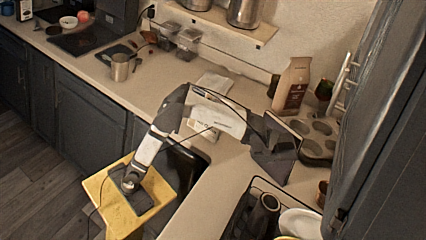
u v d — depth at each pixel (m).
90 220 1.671
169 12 1.922
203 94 1.465
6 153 1.991
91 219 1.678
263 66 1.626
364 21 1.298
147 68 1.630
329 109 0.680
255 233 0.846
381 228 0.359
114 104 1.441
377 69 0.535
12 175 1.852
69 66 1.563
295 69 1.339
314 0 1.397
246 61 1.680
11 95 2.156
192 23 1.836
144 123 1.346
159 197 0.976
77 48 1.695
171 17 1.921
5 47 2.024
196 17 1.504
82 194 1.805
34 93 1.911
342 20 1.348
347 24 1.340
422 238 0.335
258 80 1.645
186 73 1.638
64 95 1.710
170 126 0.805
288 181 1.074
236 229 0.886
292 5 1.461
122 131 1.450
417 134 0.315
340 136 0.603
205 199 0.966
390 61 0.453
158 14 1.980
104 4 1.943
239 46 1.684
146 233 1.648
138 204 0.935
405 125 0.320
